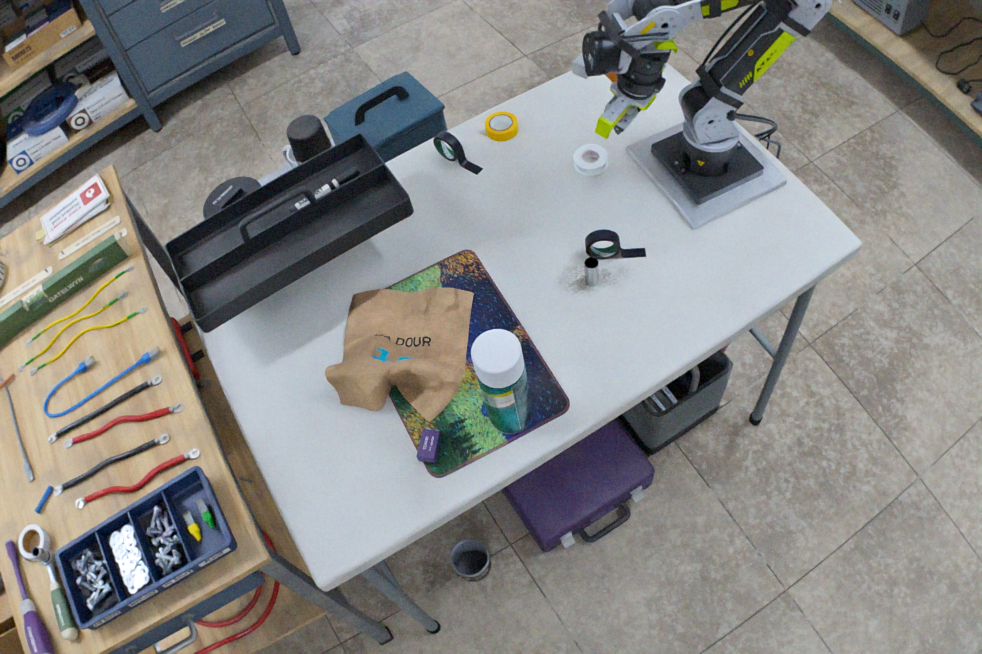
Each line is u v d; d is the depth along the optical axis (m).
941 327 1.865
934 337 1.854
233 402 1.187
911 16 2.083
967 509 1.623
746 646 1.569
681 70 2.421
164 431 1.109
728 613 1.612
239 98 2.630
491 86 2.476
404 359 1.158
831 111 2.271
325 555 1.052
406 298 1.232
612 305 1.186
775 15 1.015
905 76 2.107
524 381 1.001
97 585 0.985
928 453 1.709
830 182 2.134
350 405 1.155
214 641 1.405
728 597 1.629
